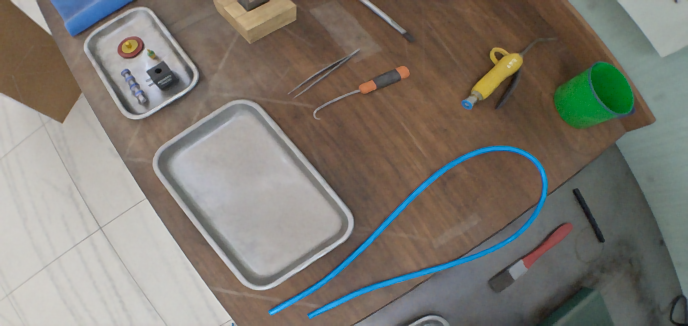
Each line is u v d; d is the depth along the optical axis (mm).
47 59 1025
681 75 313
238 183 446
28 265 1277
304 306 442
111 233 1287
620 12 340
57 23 453
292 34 455
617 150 507
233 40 454
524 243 499
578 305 461
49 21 454
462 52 458
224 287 442
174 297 1282
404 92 454
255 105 426
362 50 456
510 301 495
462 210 449
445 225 448
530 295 496
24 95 1022
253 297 442
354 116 452
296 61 454
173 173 444
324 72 454
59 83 1153
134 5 455
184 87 450
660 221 497
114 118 448
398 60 456
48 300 1273
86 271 1280
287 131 450
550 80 459
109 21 434
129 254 1285
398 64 456
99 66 433
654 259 501
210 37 454
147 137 448
